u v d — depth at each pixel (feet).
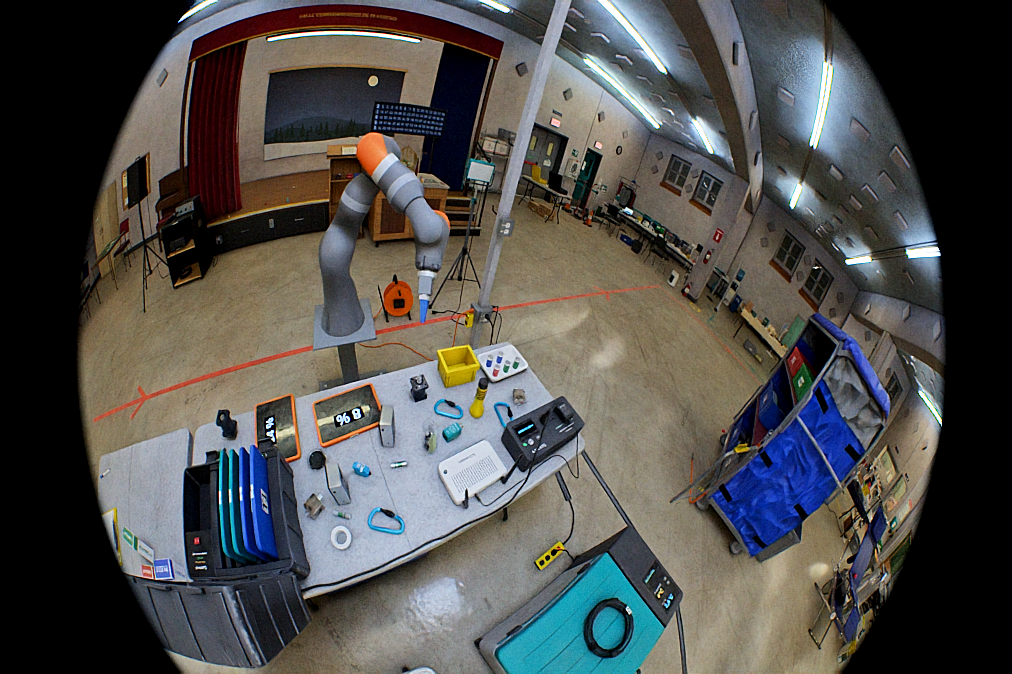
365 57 10.317
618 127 25.872
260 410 2.144
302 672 1.442
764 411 5.365
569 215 26.031
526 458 2.692
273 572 1.051
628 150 29.223
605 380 8.525
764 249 21.134
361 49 9.760
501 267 12.093
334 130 12.360
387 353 6.642
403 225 10.456
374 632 2.540
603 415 7.369
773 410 5.102
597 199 31.974
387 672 2.127
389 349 6.758
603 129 25.049
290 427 2.210
